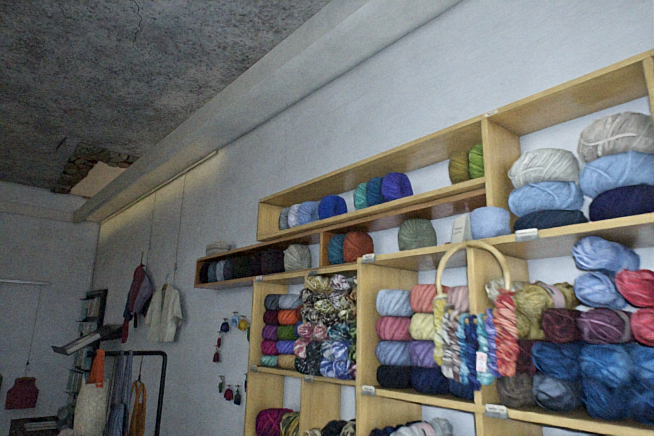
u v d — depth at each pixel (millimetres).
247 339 2483
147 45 2587
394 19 1869
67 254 5390
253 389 2082
